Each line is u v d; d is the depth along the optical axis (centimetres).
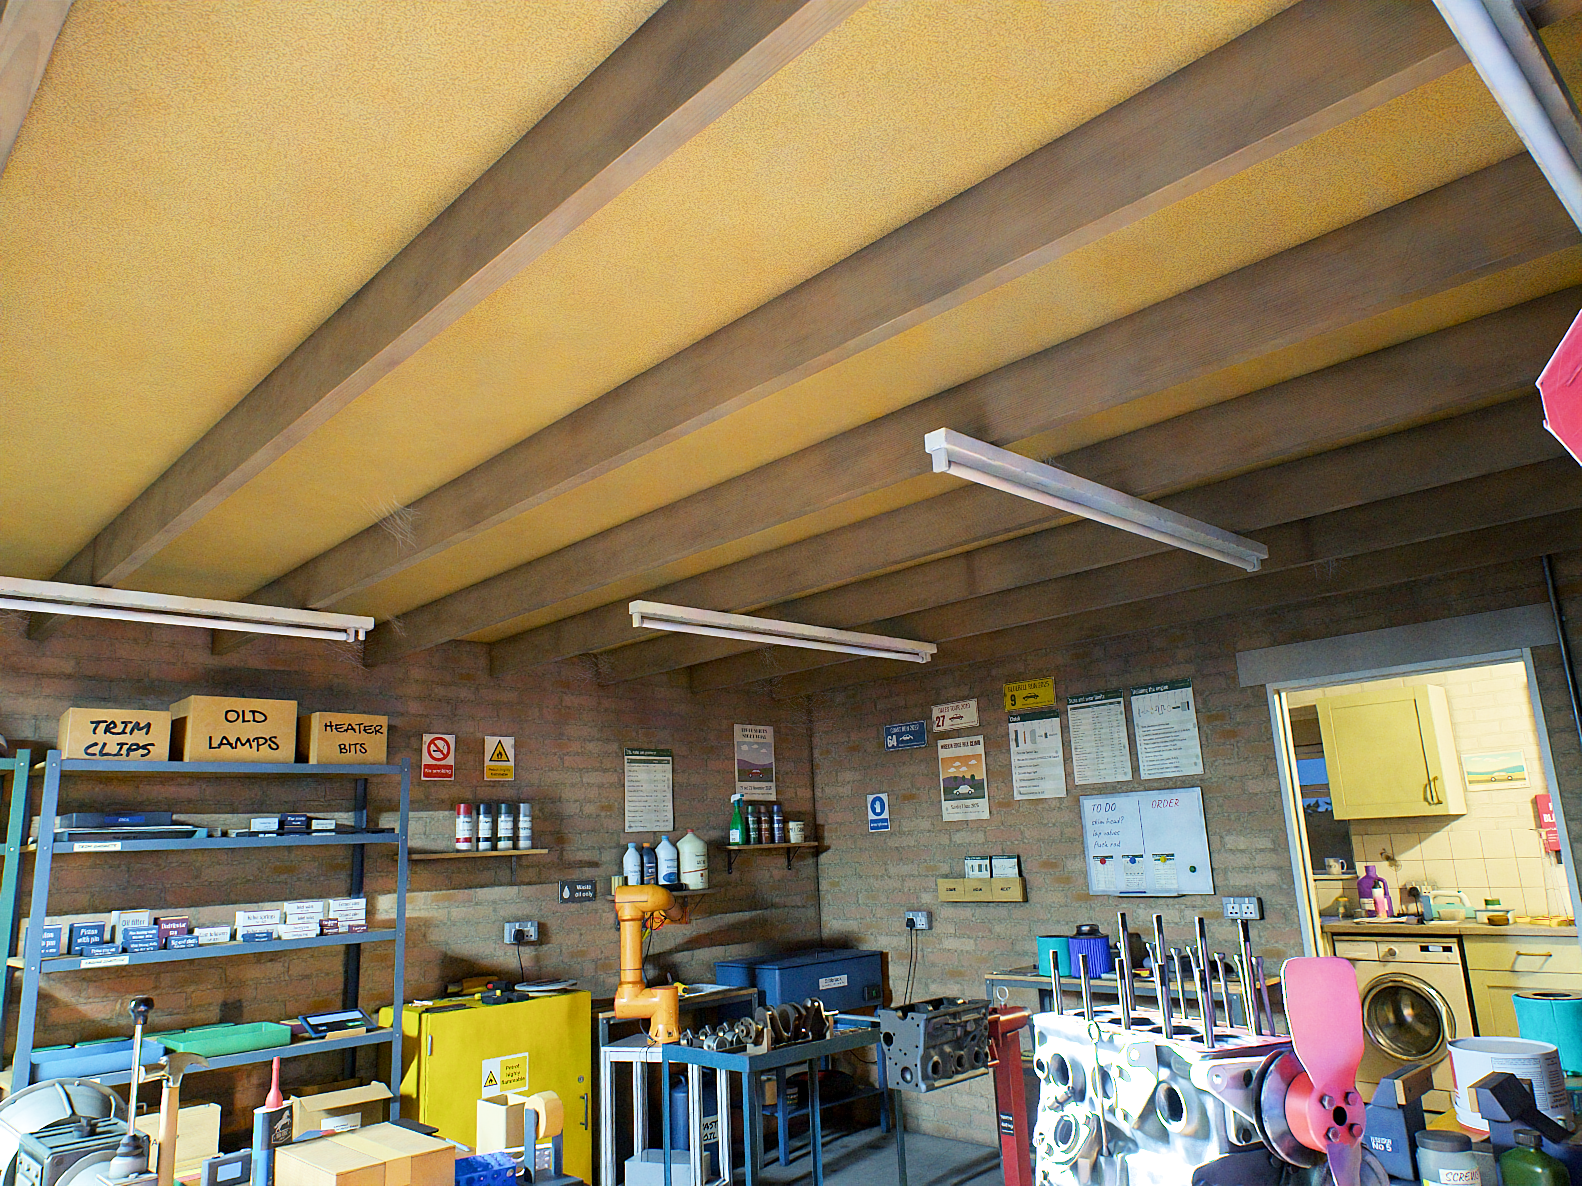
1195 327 207.7
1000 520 309.1
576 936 515.3
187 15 131.1
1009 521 306.9
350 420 251.5
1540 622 391.4
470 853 467.4
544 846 512.8
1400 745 603.4
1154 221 185.6
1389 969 568.7
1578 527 361.2
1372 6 130.8
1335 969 103.0
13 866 335.9
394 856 461.1
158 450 263.6
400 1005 409.0
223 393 234.2
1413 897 615.7
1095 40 142.6
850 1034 374.5
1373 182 177.4
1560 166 131.8
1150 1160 116.2
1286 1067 104.1
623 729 556.7
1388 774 605.9
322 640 459.3
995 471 245.0
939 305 177.6
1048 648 538.3
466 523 284.5
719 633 392.8
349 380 194.4
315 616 361.4
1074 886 512.1
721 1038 361.5
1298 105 135.9
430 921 468.0
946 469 228.3
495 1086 427.3
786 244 187.1
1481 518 328.7
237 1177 250.3
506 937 488.4
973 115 156.2
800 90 149.3
